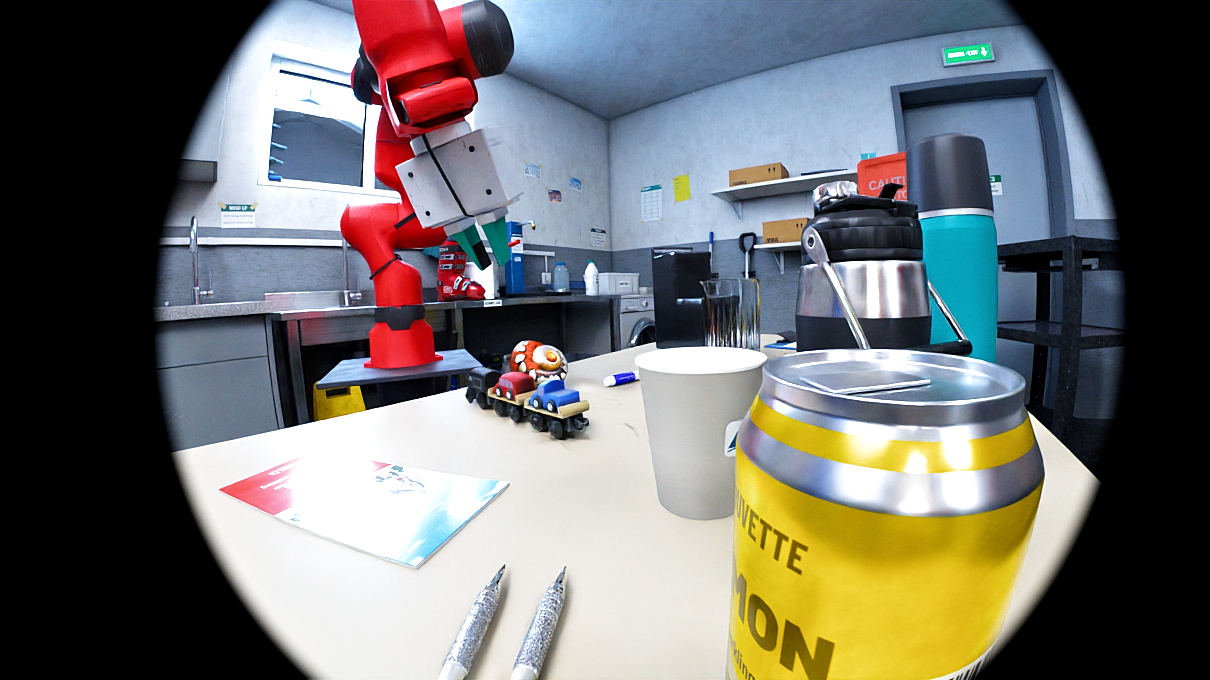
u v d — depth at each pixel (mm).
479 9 384
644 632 134
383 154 751
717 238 2916
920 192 267
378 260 798
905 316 178
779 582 63
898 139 2122
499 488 250
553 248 2935
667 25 2069
